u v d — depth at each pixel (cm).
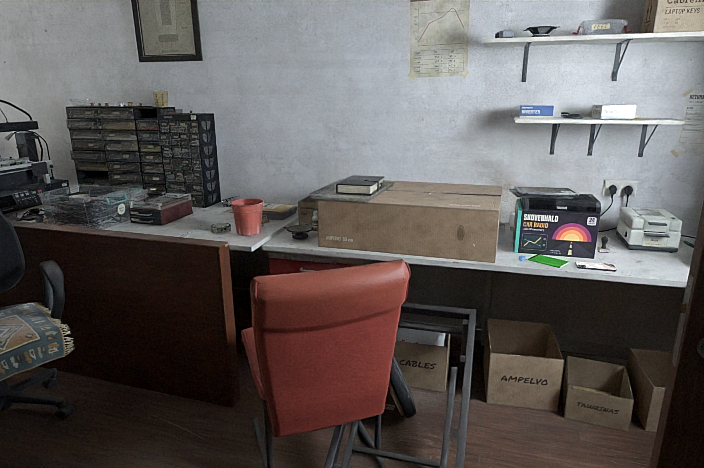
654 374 239.7
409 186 251.0
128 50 305.6
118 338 241.9
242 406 232.1
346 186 231.4
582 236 210.0
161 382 241.0
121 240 224.1
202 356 228.1
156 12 291.7
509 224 260.6
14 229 236.7
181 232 247.7
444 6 248.7
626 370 230.9
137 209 268.0
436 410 228.3
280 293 144.6
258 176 304.4
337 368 164.6
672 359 105.6
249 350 188.6
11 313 224.1
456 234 208.2
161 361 237.1
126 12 298.9
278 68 282.0
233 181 310.3
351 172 286.9
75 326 249.1
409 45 258.8
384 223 216.5
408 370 243.9
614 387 239.4
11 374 200.0
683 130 234.7
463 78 255.8
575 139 249.0
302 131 288.4
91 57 314.3
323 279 148.8
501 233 250.0
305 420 168.9
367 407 176.5
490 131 259.3
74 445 207.0
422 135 269.7
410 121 269.4
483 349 282.0
